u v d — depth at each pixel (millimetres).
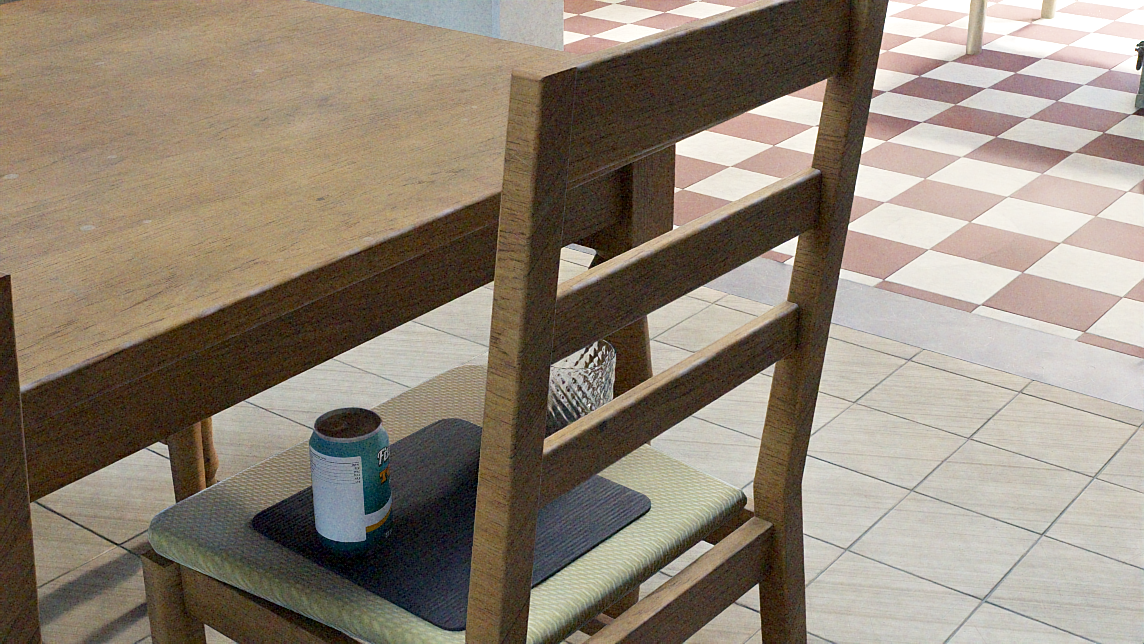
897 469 2377
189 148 1360
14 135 1393
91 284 1083
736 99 1108
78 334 1007
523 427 1023
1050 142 3865
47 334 1007
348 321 1251
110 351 986
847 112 1236
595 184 1483
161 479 2343
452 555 1312
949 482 2341
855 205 3444
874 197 3493
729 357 1253
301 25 1770
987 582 2098
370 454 1268
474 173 1301
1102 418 2530
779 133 3923
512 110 928
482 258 1371
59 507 2268
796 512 1428
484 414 1031
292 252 1138
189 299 1059
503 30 3131
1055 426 2504
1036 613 2033
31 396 944
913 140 3875
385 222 1195
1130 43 4774
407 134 1398
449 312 2909
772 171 3654
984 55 4634
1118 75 4437
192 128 1413
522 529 1069
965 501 2291
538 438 1043
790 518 1421
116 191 1258
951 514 2258
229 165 1318
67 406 968
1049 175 3635
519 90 919
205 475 2182
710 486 1424
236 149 1358
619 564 1306
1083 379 2659
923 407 2565
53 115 1449
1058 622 2015
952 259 3156
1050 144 3850
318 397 2591
